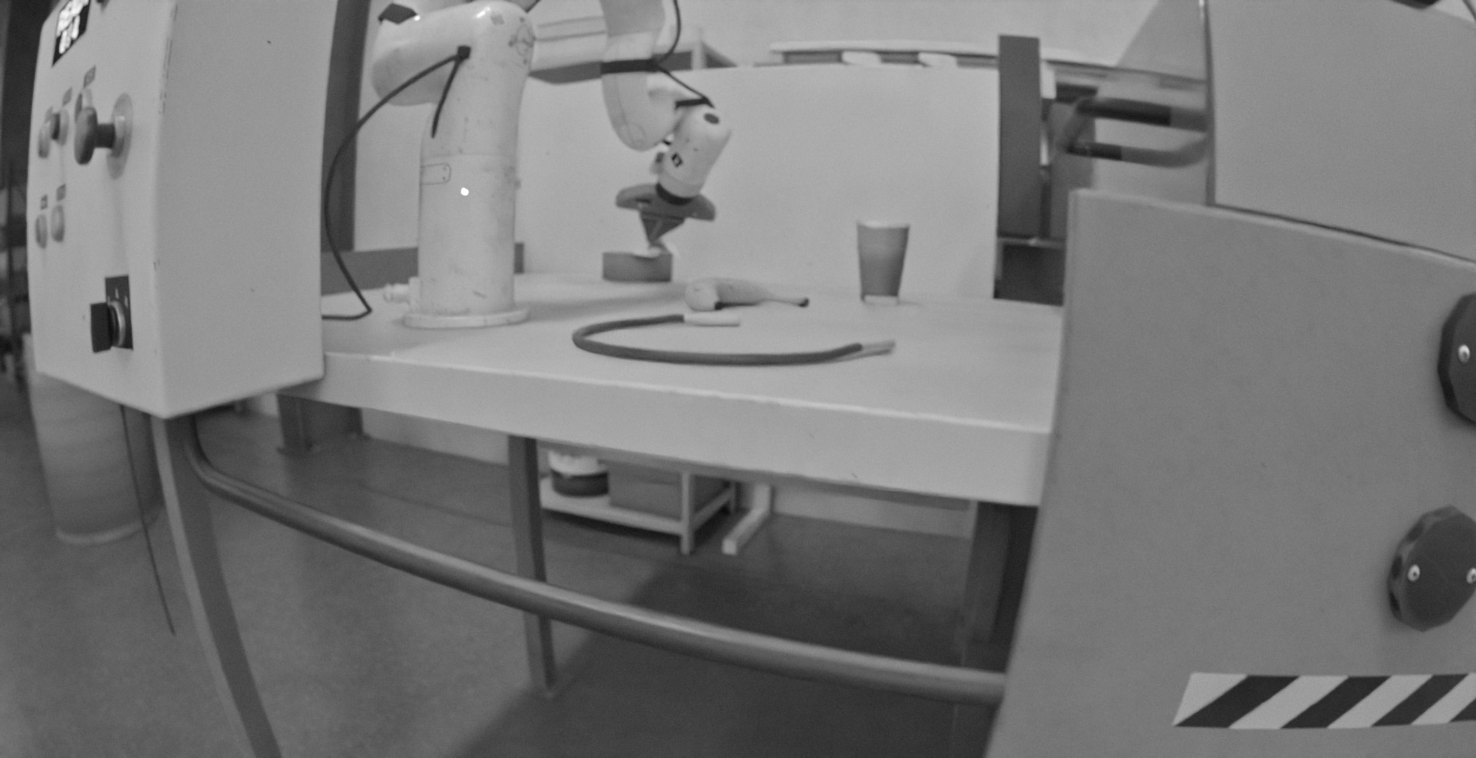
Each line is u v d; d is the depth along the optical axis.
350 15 3.052
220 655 0.743
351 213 3.322
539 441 1.585
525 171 1.459
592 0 2.679
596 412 0.389
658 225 1.158
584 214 1.432
